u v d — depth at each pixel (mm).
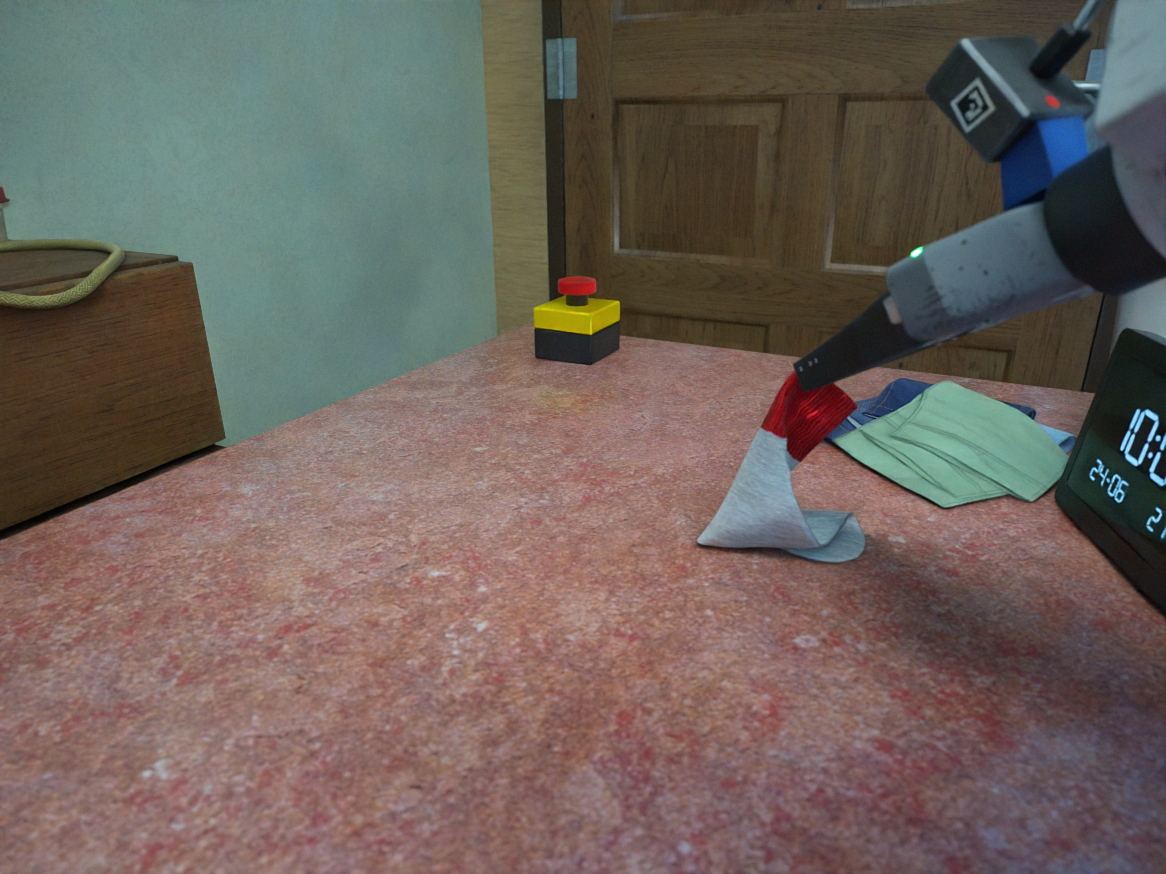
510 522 500
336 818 289
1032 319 1255
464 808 293
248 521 503
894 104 1250
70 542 479
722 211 1421
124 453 643
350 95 1237
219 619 404
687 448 609
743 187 1391
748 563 452
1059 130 289
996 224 280
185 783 304
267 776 307
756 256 1427
